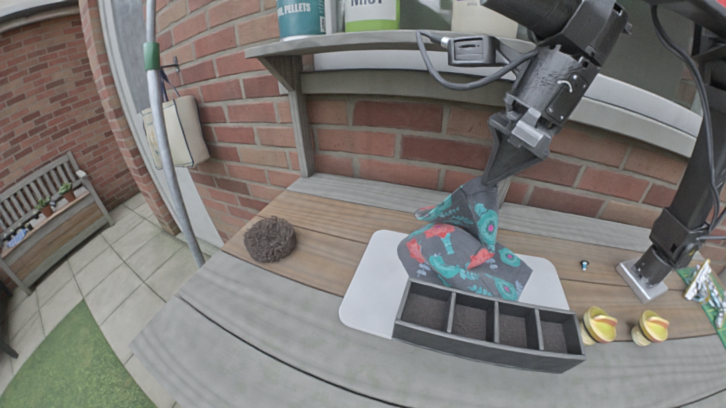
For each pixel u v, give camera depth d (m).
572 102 0.130
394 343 0.232
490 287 0.256
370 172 0.575
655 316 0.152
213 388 0.170
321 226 0.415
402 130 0.486
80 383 0.446
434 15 1.368
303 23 0.286
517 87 0.157
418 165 0.521
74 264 1.077
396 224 0.419
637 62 0.656
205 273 0.307
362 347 0.229
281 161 0.652
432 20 1.394
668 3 0.064
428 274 0.309
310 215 0.443
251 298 0.278
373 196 0.502
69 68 1.008
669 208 0.182
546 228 0.393
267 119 0.582
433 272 0.310
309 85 0.456
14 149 0.645
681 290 0.202
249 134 0.634
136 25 0.827
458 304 0.244
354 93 0.443
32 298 0.655
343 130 0.532
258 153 0.665
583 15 0.087
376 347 0.229
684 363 0.106
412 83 0.393
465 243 0.282
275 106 0.551
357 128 0.518
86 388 0.445
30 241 0.735
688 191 0.146
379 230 0.405
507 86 0.338
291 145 0.606
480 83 0.162
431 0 1.310
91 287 0.957
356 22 0.273
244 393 0.173
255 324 0.245
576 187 0.411
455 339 0.187
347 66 0.514
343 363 0.212
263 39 0.452
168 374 0.169
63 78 0.982
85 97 1.276
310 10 0.279
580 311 0.233
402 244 0.350
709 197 0.115
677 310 0.175
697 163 0.127
